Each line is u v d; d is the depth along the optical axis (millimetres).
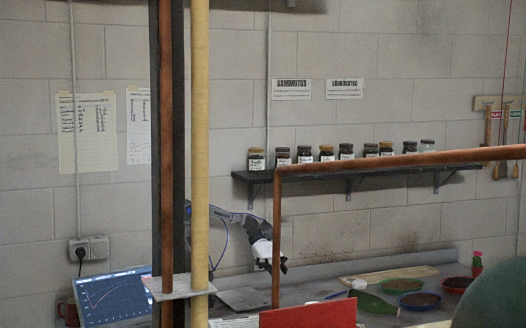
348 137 2972
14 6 2341
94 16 2450
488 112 3194
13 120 2395
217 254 2798
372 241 3112
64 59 2431
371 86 2979
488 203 3358
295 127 2856
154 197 952
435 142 3170
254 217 2842
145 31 2532
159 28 832
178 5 903
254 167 2672
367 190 3057
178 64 915
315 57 2842
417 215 3194
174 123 926
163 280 882
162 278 883
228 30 2665
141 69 2548
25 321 2523
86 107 2486
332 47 2868
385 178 3087
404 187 3138
